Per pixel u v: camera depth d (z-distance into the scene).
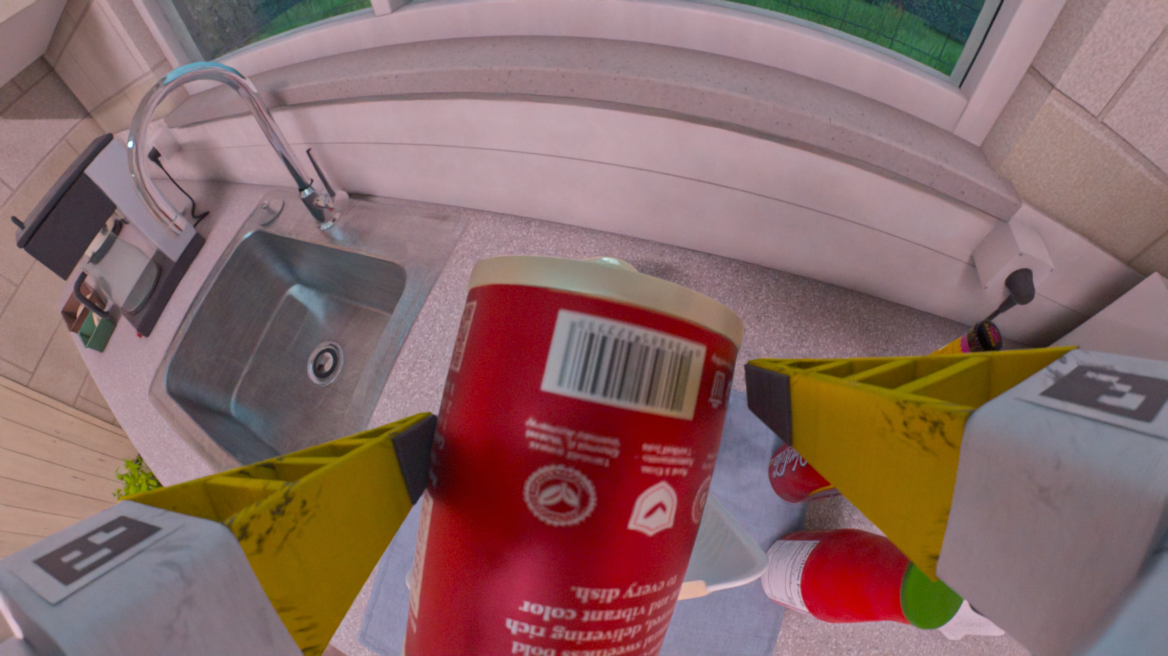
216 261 0.534
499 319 0.076
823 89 0.297
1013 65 0.189
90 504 0.625
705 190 0.413
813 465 0.064
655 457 0.069
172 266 0.499
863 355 0.420
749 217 0.425
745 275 0.482
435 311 0.467
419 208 0.556
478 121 0.408
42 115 0.369
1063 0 0.116
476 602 0.061
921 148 0.259
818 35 0.278
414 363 0.432
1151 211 0.152
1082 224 0.224
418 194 0.552
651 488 0.068
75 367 0.633
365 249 0.522
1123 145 0.139
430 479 0.079
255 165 0.585
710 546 0.213
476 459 0.070
